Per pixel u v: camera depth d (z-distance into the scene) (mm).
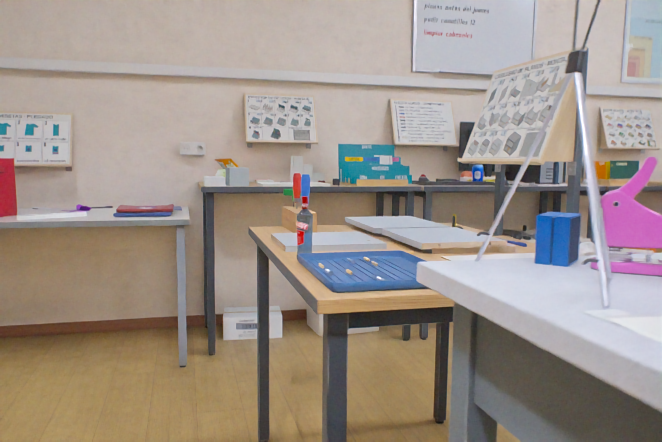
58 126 3221
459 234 1667
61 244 3333
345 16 3594
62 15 3200
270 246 1611
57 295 3359
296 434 2185
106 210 3166
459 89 3840
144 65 3298
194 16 3373
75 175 3310
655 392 411
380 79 3655
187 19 3365
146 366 2877
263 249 1684
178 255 2796
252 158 3550
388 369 2872
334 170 3689
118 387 2612
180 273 2808
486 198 3982
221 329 3511
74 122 3277
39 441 2110
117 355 3032
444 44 3766
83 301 3399
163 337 3343
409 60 3730
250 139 3420
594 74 4083
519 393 669
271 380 2713
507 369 693
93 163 3327
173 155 3432
